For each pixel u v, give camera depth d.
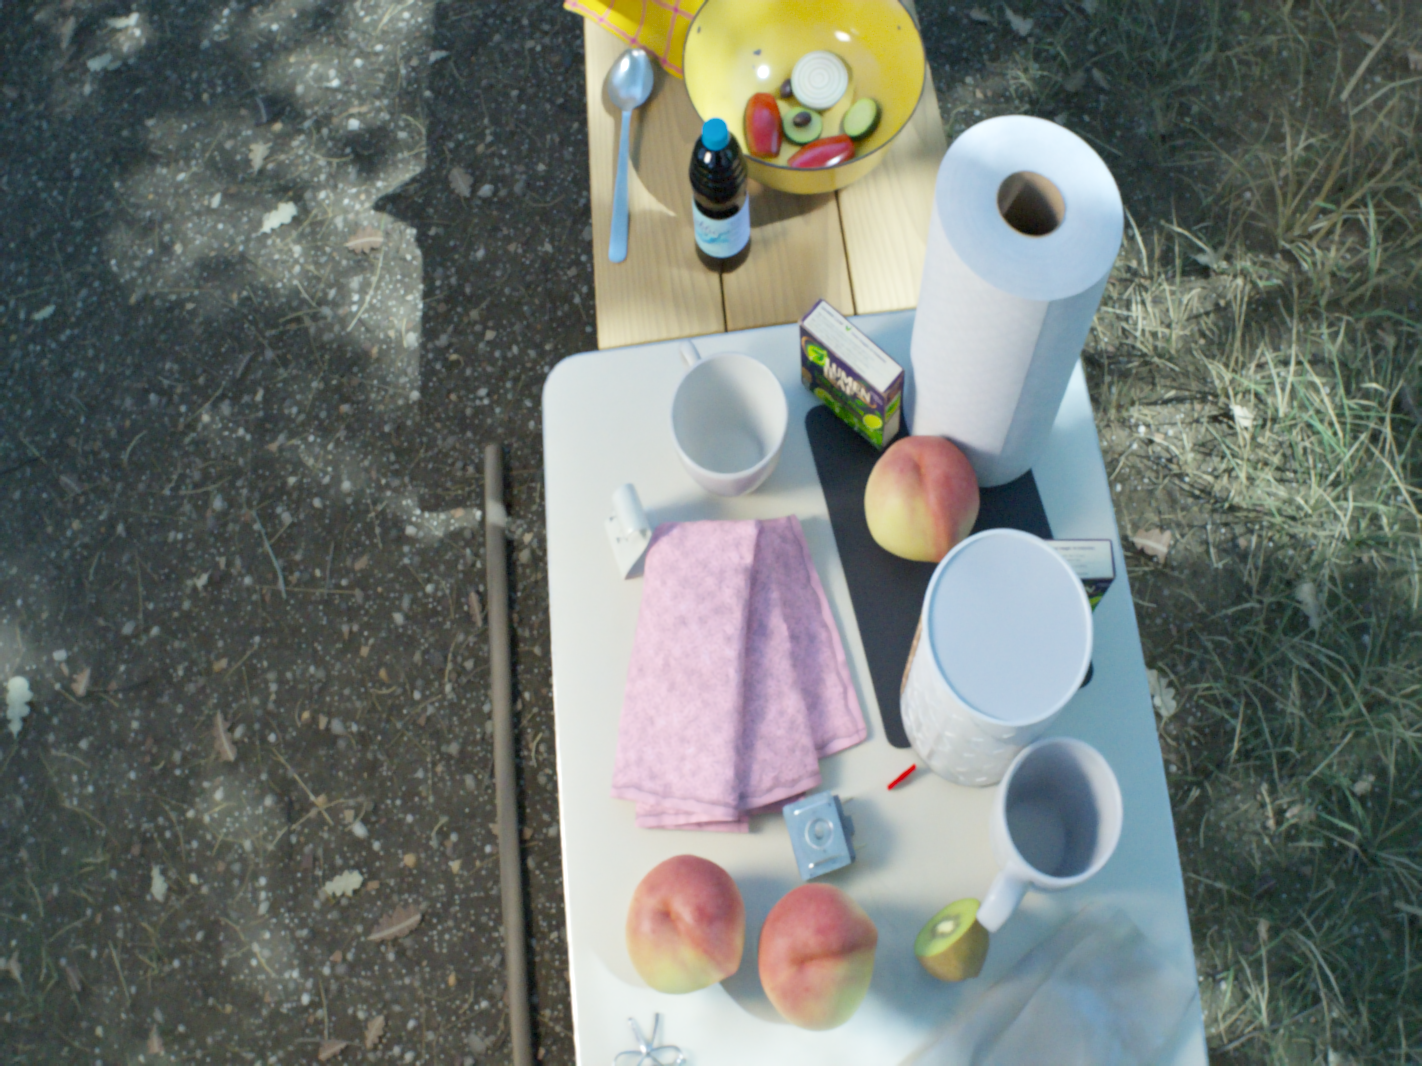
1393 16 1.511
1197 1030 0.752
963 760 0.762
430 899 1.475
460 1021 1.416
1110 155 1.746
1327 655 1.434
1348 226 1.521
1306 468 1.498
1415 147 1.476
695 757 0.804
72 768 1.540
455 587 1.624
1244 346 1.575
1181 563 1.546
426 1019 1.421
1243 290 1.588
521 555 1.627
